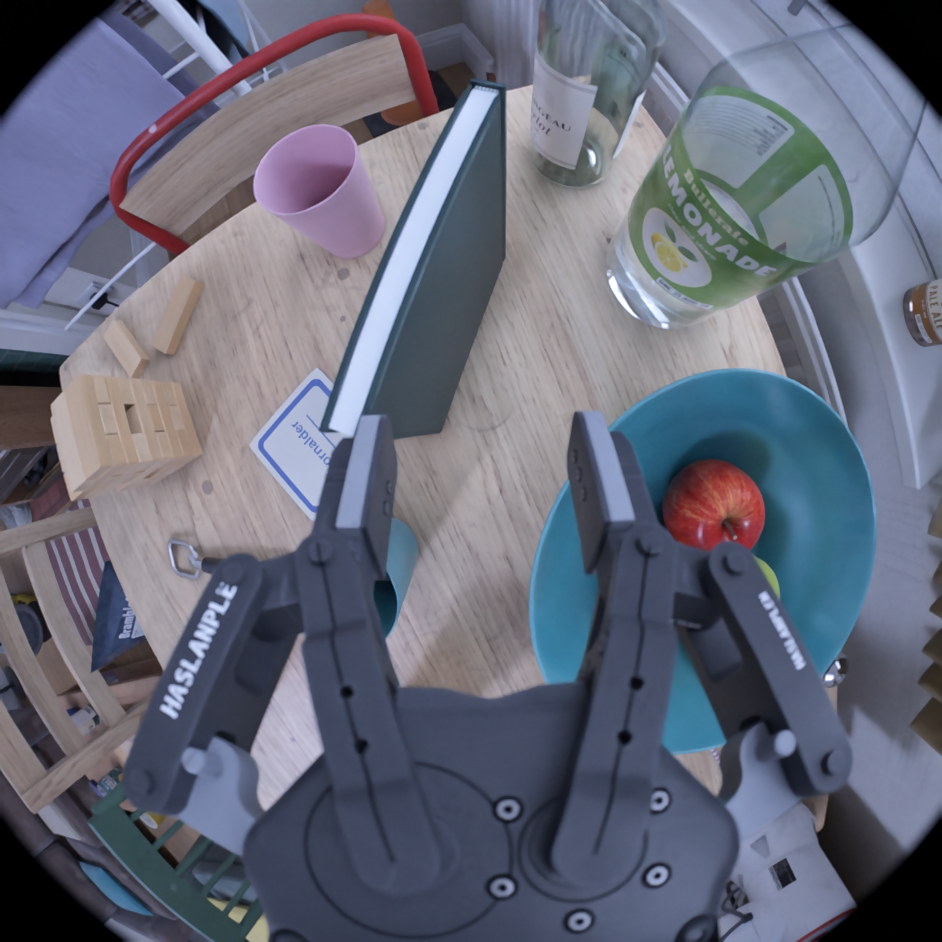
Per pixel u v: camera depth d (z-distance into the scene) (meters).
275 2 0.531
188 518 0.381
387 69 0.335
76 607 1.271
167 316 0.349
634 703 0.059
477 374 0.351
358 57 0.303
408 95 0.390
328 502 0.100
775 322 0.411
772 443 0.294
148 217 0.367
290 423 0.363
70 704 0.833
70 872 0.896
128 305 0.366
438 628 0.373
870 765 0.412
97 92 0.200
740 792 0.055
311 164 0.270
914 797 0.266
